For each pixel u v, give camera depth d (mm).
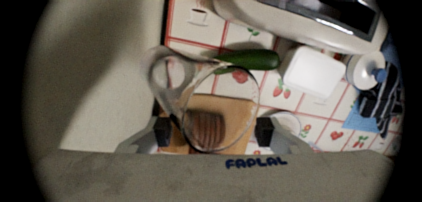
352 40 191
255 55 338
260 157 83
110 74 187
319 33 188
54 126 111
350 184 66
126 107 254
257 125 128
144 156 84
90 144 166
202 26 352
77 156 81
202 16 343
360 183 66
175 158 82
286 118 451
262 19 182
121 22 187
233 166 78
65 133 125
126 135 273
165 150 488
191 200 64
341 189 65
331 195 63
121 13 182
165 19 392
